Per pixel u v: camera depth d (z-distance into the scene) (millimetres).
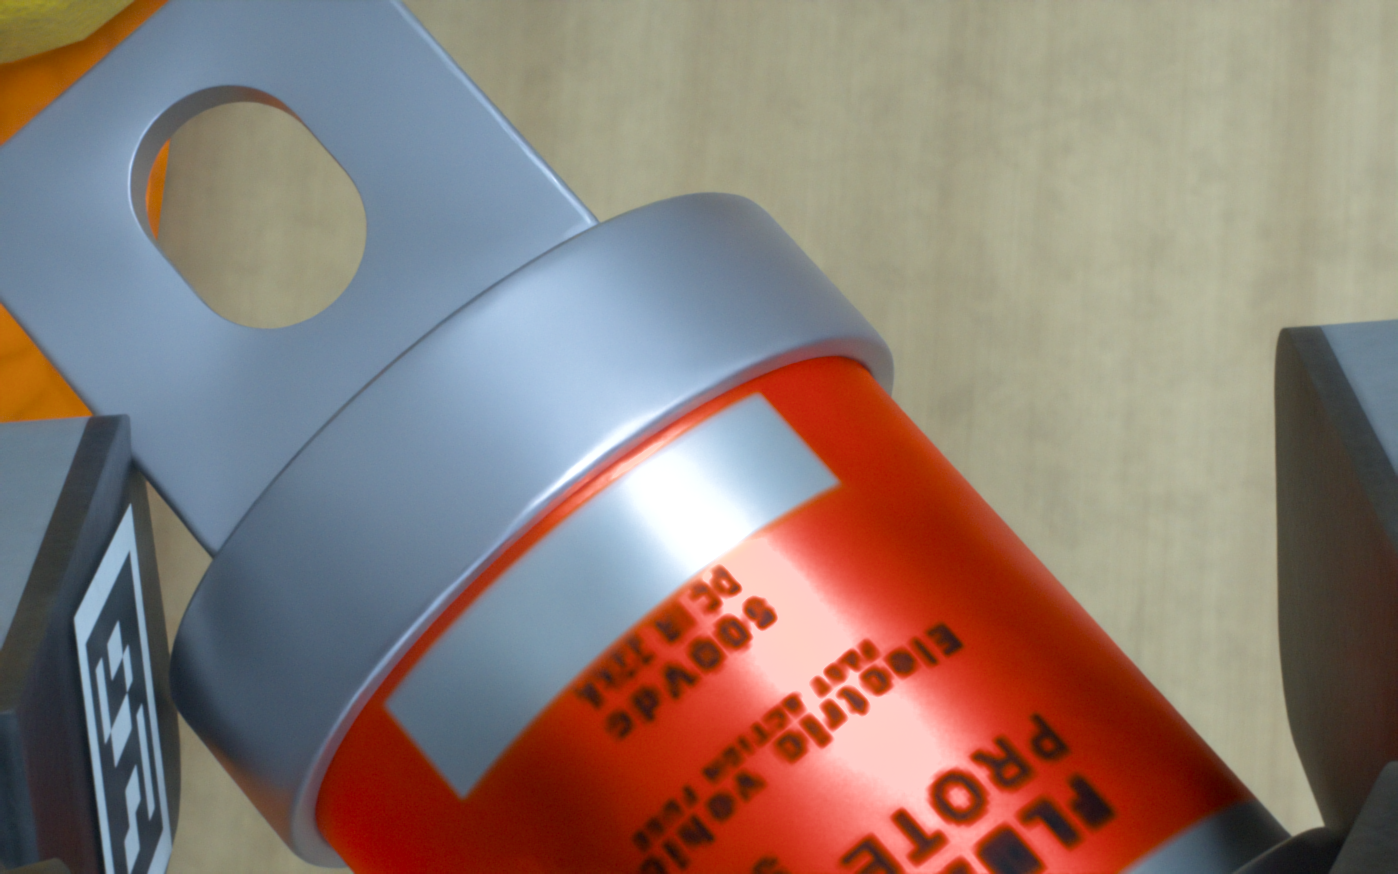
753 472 173
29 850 151
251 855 250
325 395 180
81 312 183
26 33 241
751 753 167
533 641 170
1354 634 165
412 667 173
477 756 171
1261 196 251
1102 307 251
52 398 251
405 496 171
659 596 170
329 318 181
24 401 251
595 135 255
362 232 255
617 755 168
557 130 255
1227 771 177
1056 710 171
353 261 255
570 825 169
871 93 254
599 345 173
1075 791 168
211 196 257
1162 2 253
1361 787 166
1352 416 167
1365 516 160
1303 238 250
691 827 167
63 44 246
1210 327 250
